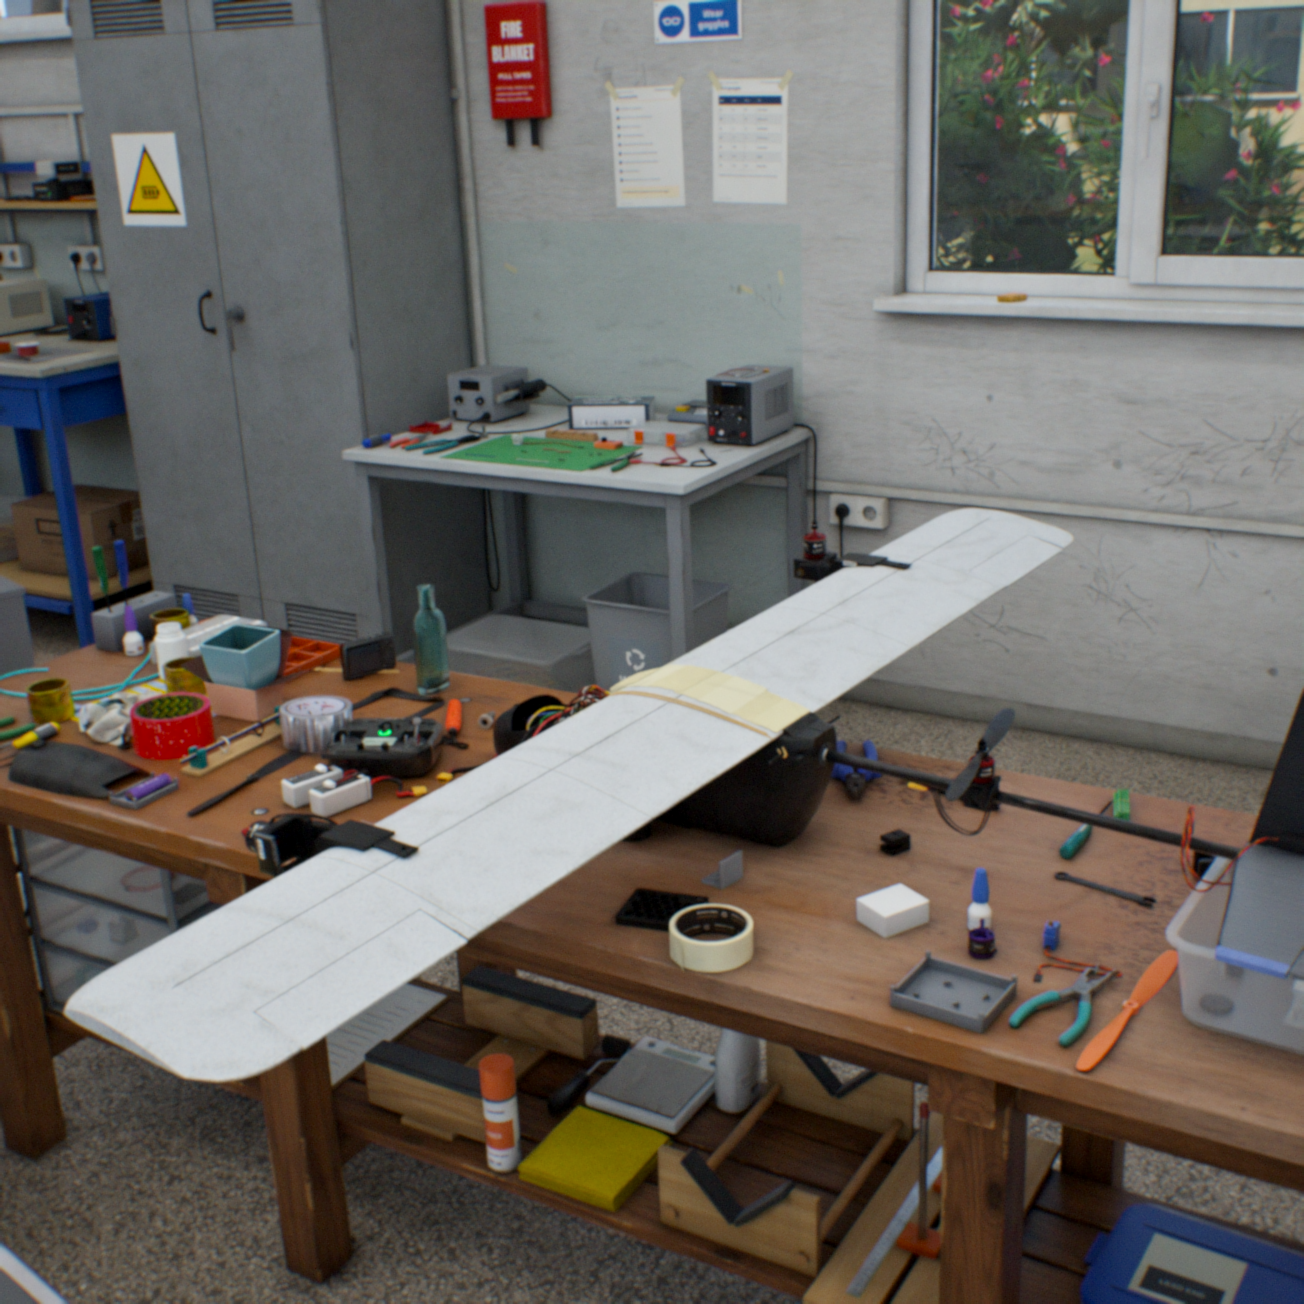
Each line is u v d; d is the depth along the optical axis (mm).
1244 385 3636
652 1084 2306
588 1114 2253
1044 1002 1600
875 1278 1934
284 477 4511
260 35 4085
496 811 1693
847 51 3865
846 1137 2219
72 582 4835
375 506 4157
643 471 3762
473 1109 2214
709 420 3995
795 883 1874
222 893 2087
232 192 4290
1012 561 2421
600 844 1656
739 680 1998
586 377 4523
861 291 4032
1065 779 3861
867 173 3931
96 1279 2344
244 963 1438
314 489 4467
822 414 4189
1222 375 3654
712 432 3994
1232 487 3718
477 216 4544
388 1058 2283
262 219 4266
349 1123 2294
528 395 4394
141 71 4323
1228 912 1494
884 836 1935
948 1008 1582
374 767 2190
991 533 2510
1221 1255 1936
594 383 4516
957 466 4044
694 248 4230
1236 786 3787
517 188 4449
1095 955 1697
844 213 3992
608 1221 2084
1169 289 3728
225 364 4494
